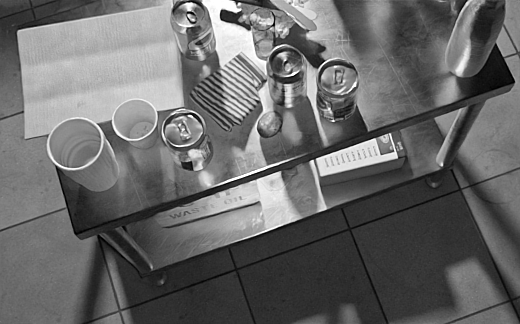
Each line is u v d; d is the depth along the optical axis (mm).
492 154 1909
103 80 1308
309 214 1707
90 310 1813
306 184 1729
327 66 1191
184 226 1706
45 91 1304
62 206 1896
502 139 1921
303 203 1715
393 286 1812
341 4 1349
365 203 1878
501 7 1109
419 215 1864
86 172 1128
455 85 1294
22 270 1847
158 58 1318
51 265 1849
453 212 1865
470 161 1905
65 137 1166
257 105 1292
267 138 1273
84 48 1326
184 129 1163
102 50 1326
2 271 1848
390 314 1791
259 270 1832
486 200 1872
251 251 1847
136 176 1258
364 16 1340
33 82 1310
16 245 1867
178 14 1216
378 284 1814
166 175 1257
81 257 1854
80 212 1241
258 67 1311
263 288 1818
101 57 1322
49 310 1815
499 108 1947
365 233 1854
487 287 1805
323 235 1855
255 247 1850
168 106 1270
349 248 1843
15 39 2046
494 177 1890
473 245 1838
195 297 1816
